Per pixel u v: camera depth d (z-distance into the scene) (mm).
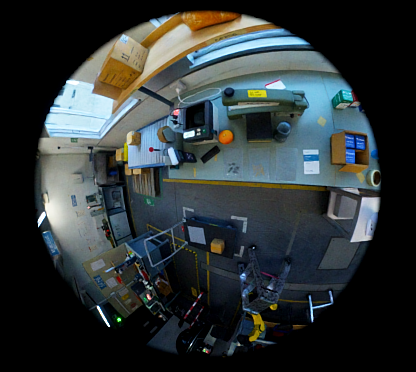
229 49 365
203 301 2256
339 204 706
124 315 1403
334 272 818
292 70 383
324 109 359
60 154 1530
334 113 332
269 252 1350
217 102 654
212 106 579
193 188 1811
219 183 1589
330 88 299
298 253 1141
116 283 1559
